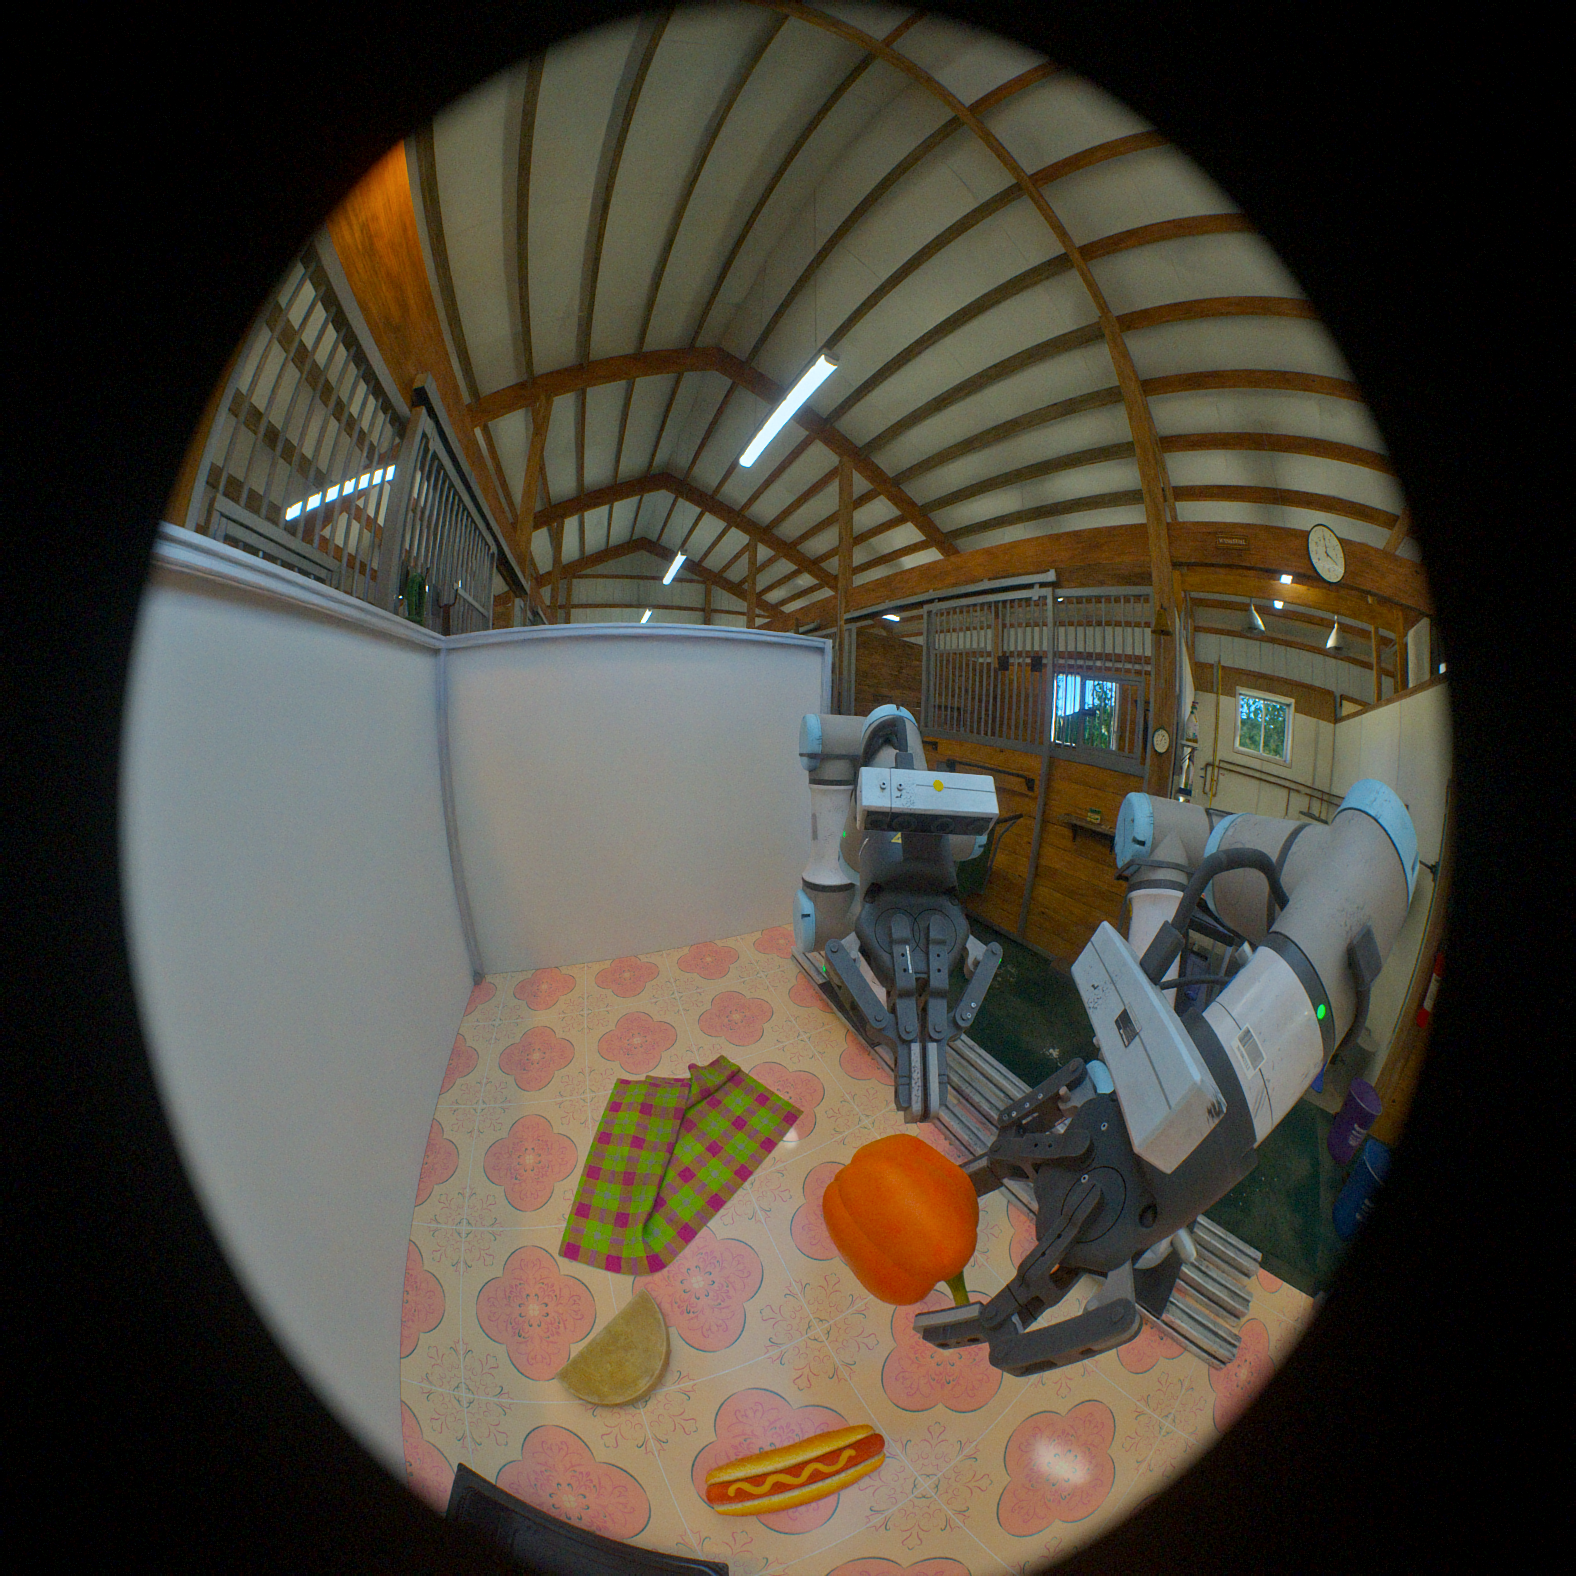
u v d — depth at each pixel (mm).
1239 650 2375
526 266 964
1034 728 5643
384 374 274
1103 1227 73
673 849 851
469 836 627
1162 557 1344
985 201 755
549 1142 385
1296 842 65
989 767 2678
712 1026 663
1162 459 1659
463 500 999
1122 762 1846
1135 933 268
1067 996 1979
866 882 265
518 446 3038
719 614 9821
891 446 3864
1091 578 1849
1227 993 77
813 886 597
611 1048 578
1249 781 2398
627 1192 348
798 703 931
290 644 130
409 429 480
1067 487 3012
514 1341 137
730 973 819
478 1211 251
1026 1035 1750
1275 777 2008
